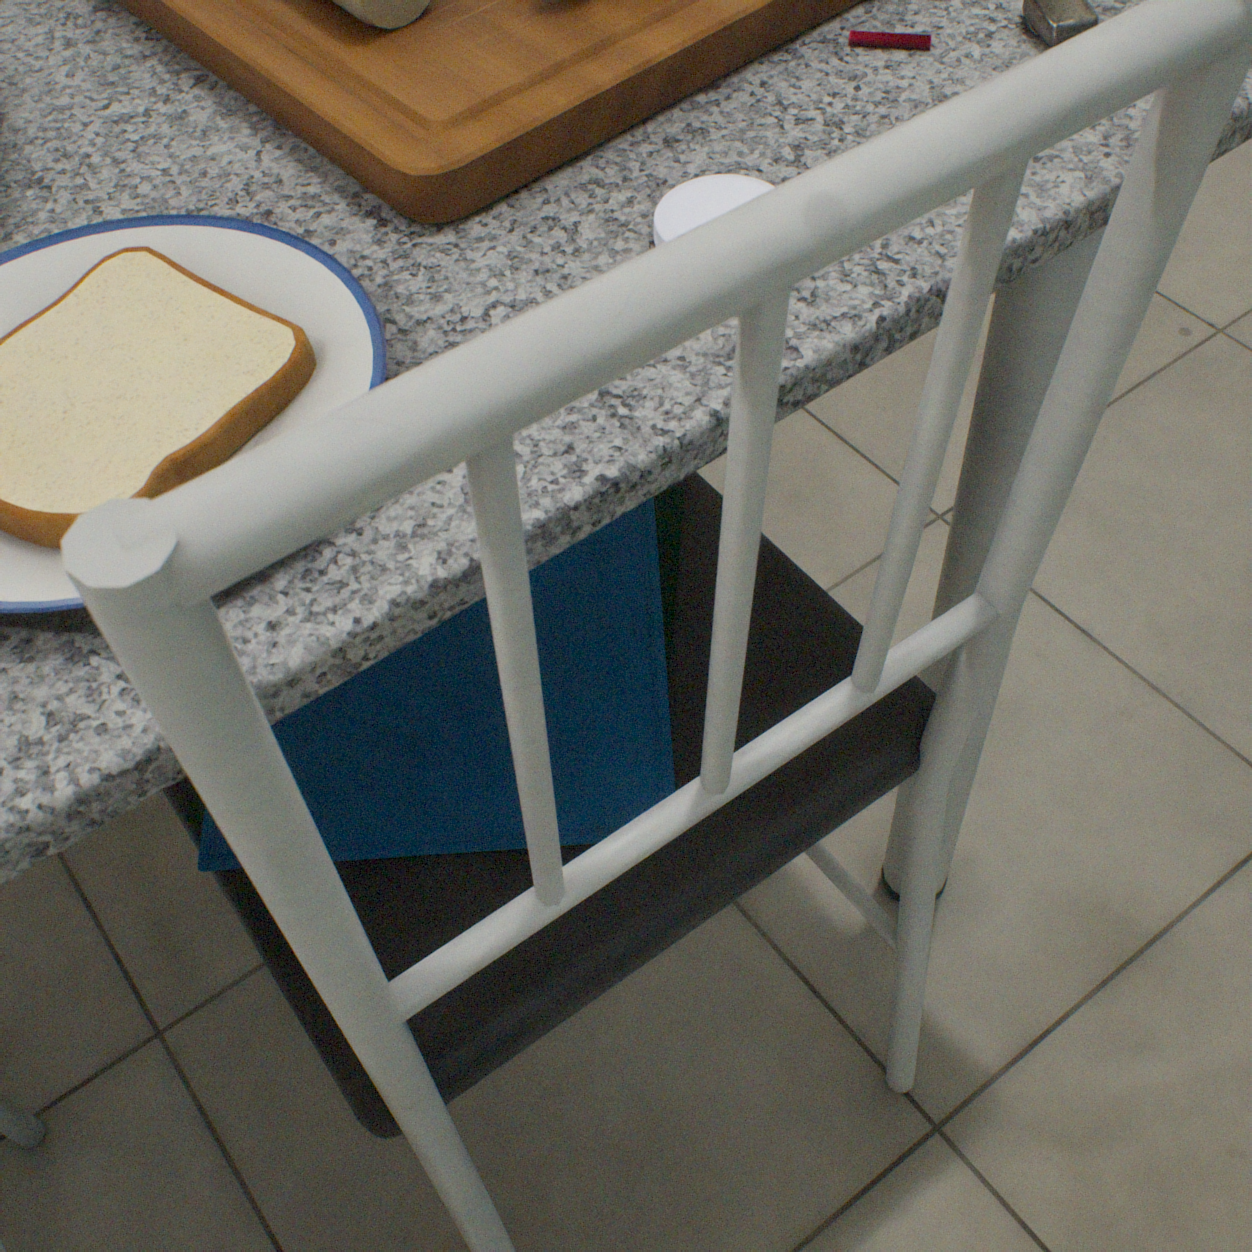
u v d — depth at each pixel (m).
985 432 0.734
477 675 0.753
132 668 0.278
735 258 0.301
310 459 0.268
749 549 0.408
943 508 1.434
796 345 0.472
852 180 0.313
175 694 0.284
